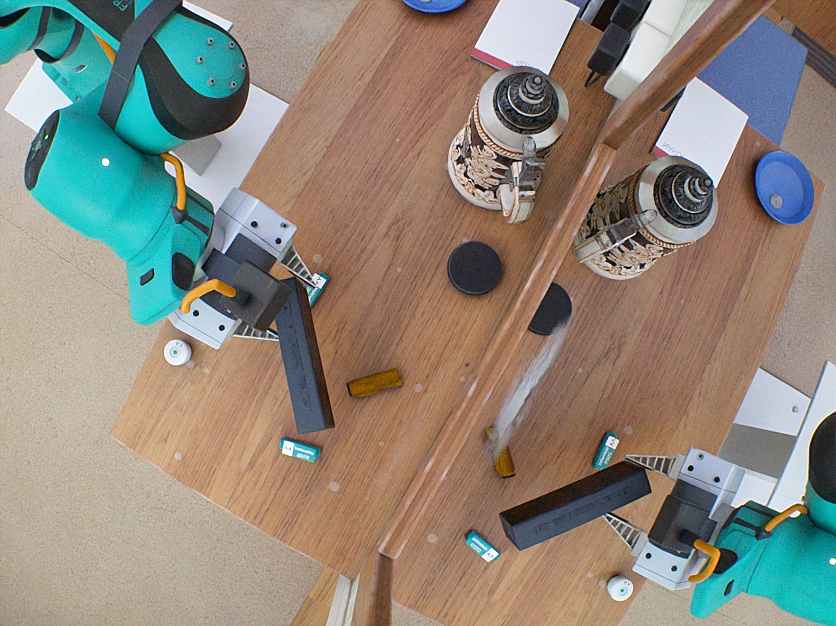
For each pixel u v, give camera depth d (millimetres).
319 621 1604
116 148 516
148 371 843
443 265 857
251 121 1660
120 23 446
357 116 866
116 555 1603
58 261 1643
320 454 842
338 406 845
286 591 1610
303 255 855
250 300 530
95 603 1593
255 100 1663
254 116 1661
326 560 834
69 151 480
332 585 1610
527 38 868
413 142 865
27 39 739
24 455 1611
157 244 553
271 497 837
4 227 1644
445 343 852
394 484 842
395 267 856
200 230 575
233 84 503
